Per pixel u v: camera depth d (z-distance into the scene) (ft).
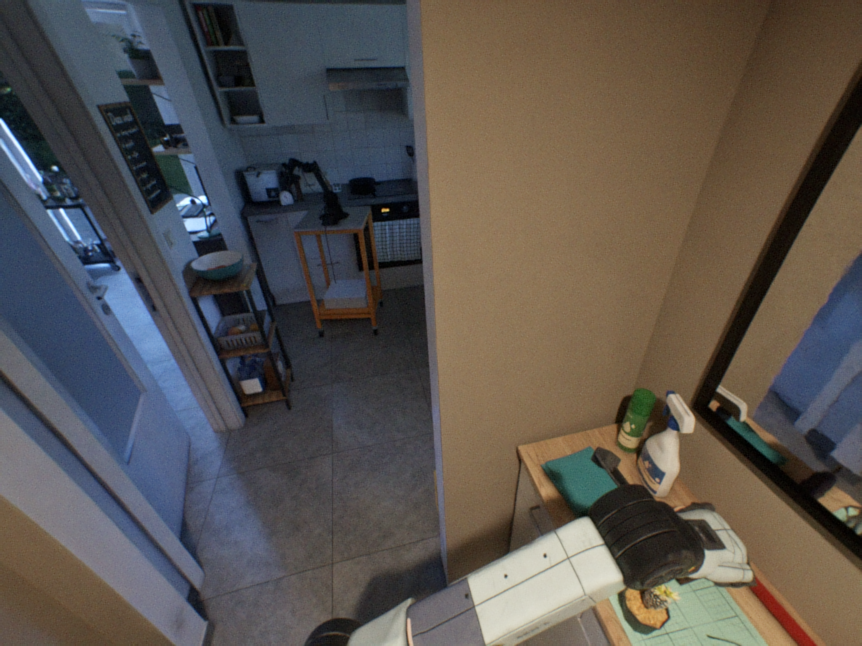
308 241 10.815
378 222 10.692
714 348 2.804
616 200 2.604
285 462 7.074
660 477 3.075
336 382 8.848
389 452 7.209
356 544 5.827
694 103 2.372
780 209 2.245
